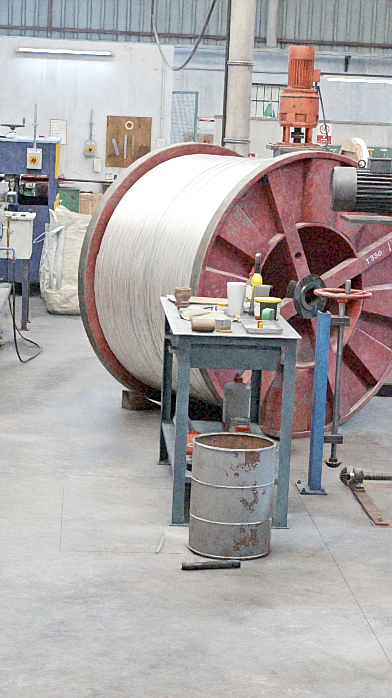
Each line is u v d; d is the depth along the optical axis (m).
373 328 9.045
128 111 20.146
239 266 8.375
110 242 8.936
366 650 5.304
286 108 11.224
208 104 23.917
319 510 7.158
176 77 23.821
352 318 8.907
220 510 6.263
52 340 11.954
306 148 11.038
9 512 6.881
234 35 10.133
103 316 9.038
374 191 7.307
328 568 6.246
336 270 8.739
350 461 8.208
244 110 10.197
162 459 8.000
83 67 20.021
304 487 7.537
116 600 5.720
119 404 9.497
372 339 8.972
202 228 8.341
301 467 8.017
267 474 6.303
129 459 8.023
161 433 7.978
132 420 9.028
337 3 24.049
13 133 14.345
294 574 6.143
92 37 23.905
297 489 7.541
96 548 6.381
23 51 19.908
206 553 6.312
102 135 20.171
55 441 8.373
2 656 5.091
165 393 7.947
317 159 8.518
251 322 6.967
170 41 23.994
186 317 7.083
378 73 24.020
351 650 5.297
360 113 24.096
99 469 7.772
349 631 5.492
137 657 5.137
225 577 6.063
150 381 9.176
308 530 6.804
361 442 8.702
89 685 4.870
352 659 5.210
